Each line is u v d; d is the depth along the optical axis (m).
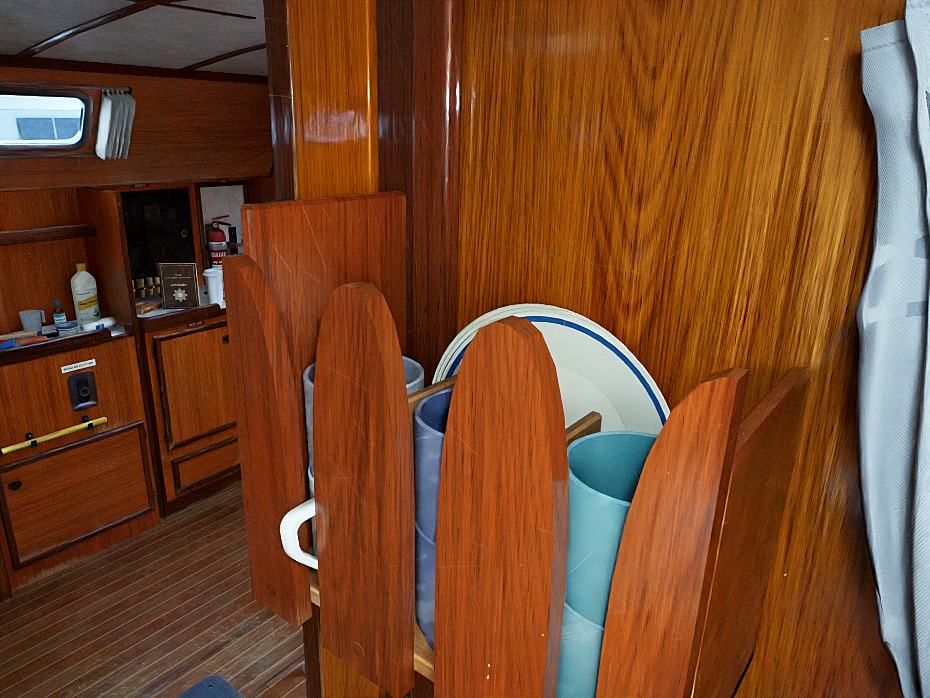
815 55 0.328
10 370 2.311
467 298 0.500
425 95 0.456
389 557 0.373
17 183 2.416
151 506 2.838
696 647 0.274
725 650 0.333
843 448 0.363
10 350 2.298
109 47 2.114
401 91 0.481
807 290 0.355
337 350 0.357
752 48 0.344
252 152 3.082
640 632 0.279
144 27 1.890
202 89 2.669
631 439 0.359
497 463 0.306
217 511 3.022
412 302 0.512
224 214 3.330
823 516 0.378
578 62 0.403
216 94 2.731
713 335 0.392
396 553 0.368
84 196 2.625
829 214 0.340
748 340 0.380
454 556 0.339
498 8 0.427
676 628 0.268
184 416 2.877
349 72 0.505
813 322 0.357
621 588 0.280
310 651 0.750
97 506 2.655
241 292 0.400
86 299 2.675
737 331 0.383
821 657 0.399
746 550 0.317
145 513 2.823
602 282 0.428
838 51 0.321
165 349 2.738
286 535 0.405
